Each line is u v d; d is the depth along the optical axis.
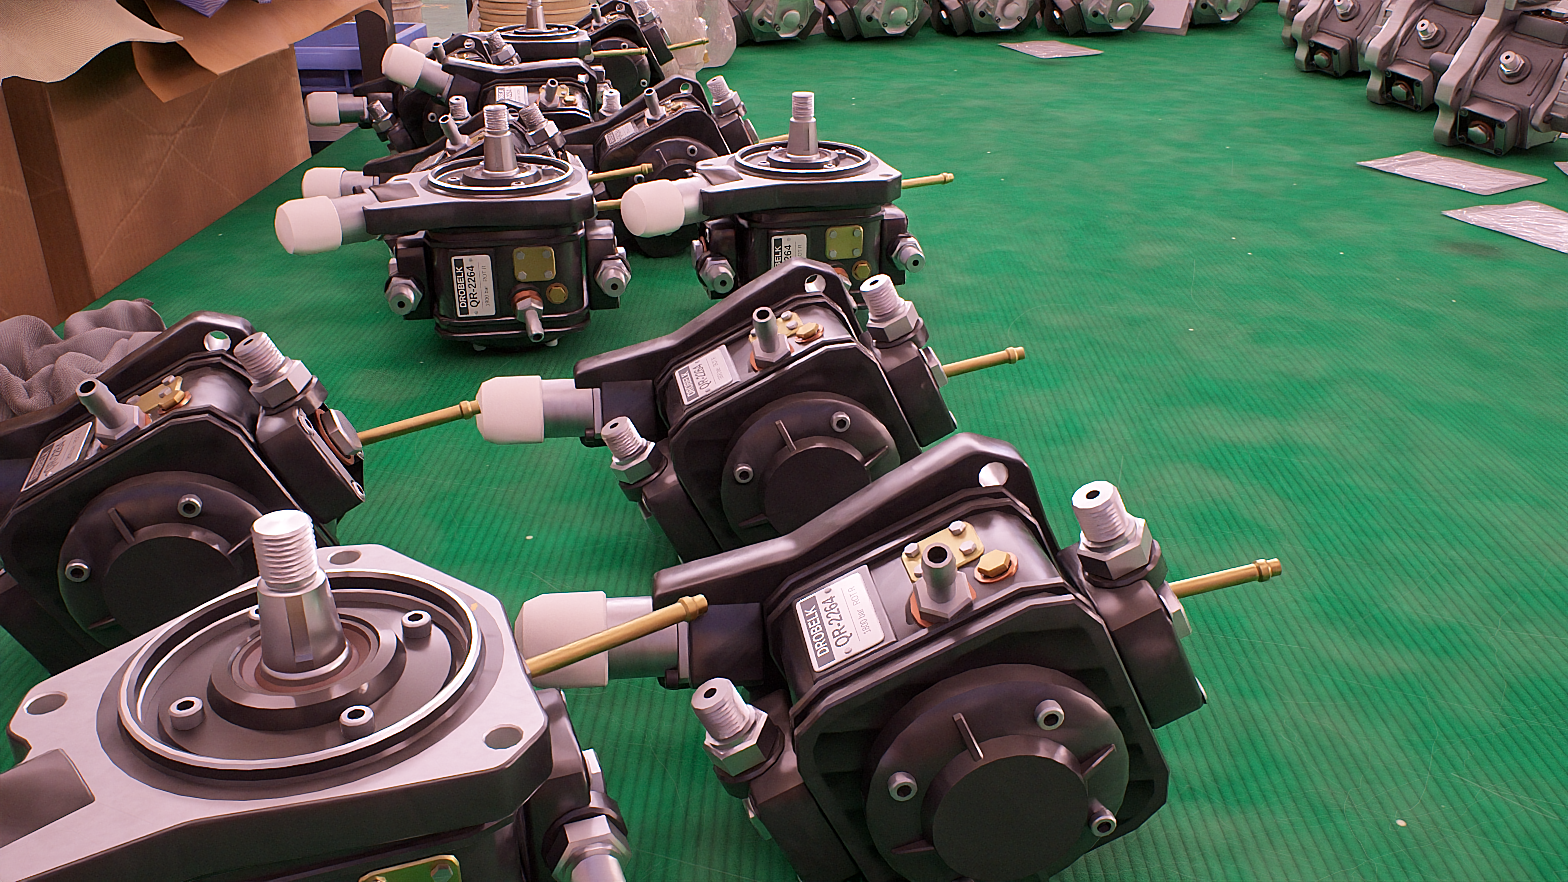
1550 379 0.786
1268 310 0.887
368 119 1.209
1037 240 1.047
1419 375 0.779
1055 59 1.863
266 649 0.318
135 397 0.496
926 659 0.352
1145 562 0.374
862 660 0.363
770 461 0.522
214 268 0.973
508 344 0.796
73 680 0.326
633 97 1.429
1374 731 0.479
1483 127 1.299
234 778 0.290
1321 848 0.424
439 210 0.739
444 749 0.302
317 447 0.479
